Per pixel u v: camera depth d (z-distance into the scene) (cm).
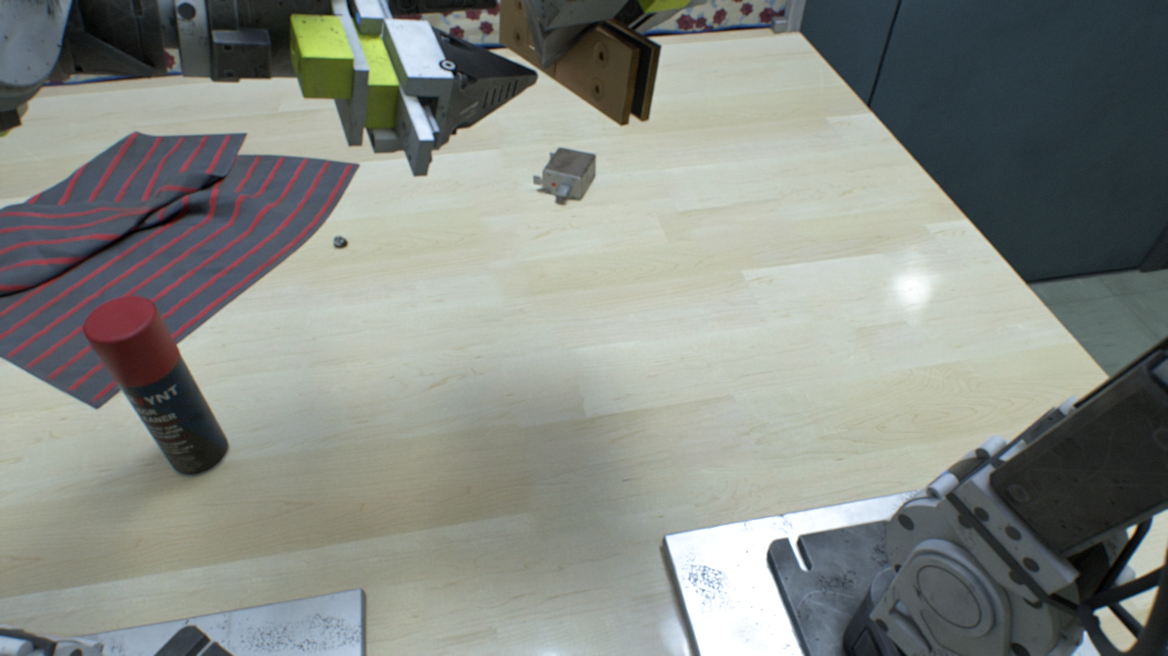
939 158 145.8
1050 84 138.1
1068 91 140.0
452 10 41.7
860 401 62.4
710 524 54.3
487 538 53.3
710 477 57.1
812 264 74.5
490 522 54.2
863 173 85.8
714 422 60.7
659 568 51.9
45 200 78.1
